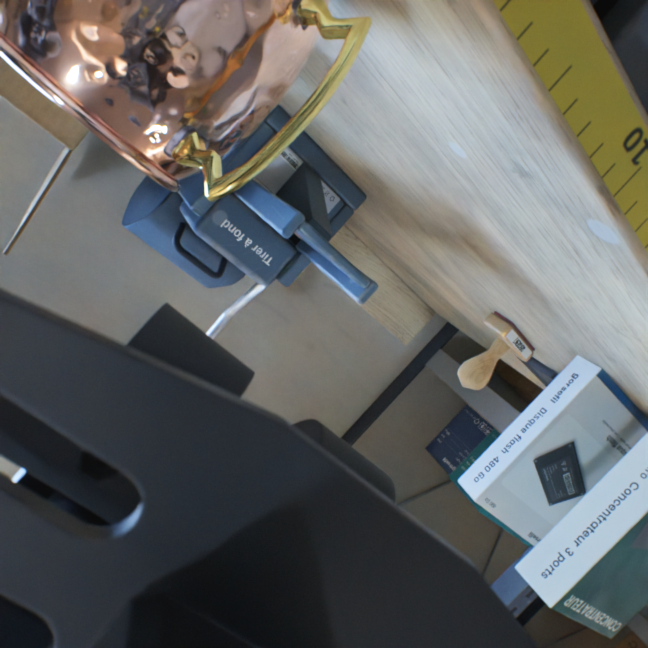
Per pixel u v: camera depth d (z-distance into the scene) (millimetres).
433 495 1356
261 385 1068
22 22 168
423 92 243
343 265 412
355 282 436
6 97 457
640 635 1457
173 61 171
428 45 204
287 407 1108
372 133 357
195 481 53
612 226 217
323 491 56
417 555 60
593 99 186
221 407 52
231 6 170
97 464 68
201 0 166
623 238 219
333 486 56
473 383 575
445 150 284
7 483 51
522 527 472
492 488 448
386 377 1161
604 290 284
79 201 833
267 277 565
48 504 53
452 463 1061
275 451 54
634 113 194
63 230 842
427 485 1334
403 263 815
